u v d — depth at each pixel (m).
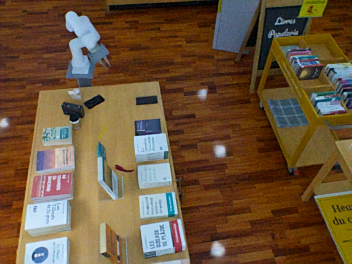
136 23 4.438
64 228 1.810
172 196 1.952
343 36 4.451
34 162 2.104
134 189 2.015
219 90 3.714
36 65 3.844
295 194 2.942
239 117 3.477
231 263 2.549
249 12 3.674
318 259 2.595
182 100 3.595
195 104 3.566
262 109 3.505
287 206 2.866
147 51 4.085
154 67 3.907
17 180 2.913
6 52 3.963
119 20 4.464
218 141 3.271
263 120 3.465
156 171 2.034
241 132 3.353
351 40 4.402
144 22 4.460
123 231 1.851
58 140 2.163
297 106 3.329
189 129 3.349
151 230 1.777
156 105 2.450
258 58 3.456
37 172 2.026
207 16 4.610
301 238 2.695
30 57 3.926
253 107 3.574
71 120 2.197
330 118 2.418
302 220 2.792
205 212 2.800
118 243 1.759
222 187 2.955
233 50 4.102
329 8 4.870
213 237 2.669
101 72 3.816
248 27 3.506
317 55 2.991
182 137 3.283
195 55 4.075
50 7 4.587
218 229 2.712
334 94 2.518
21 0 4.664
